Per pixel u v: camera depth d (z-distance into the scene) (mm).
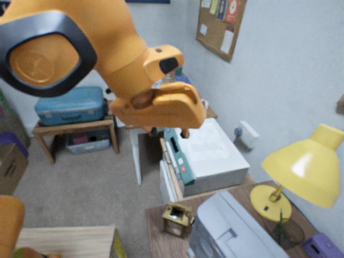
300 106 683
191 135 1000
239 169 832
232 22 997
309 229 658
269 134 856
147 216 667
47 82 206
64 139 2034
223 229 425
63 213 1377
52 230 707
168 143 1084
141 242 1245
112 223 1336
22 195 1477
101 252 656
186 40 1778
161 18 1657
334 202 297
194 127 307
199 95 1515
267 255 384
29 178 1608
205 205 471
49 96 227
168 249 585
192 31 1603
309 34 616
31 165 1723
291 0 664
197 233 491
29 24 178
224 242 406
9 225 390
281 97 762
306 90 652
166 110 306
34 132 1488
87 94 1610
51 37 184
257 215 691
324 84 590
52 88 211
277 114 794
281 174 315
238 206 470
